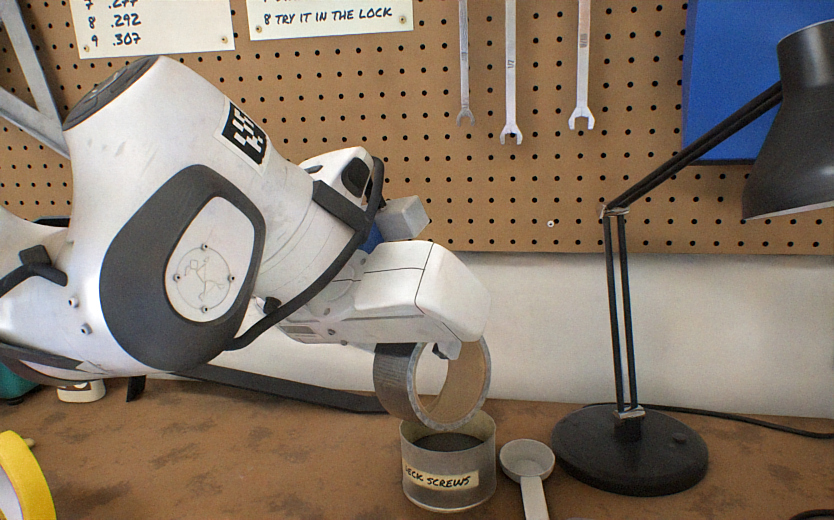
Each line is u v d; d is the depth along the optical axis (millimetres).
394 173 832
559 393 897
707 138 580
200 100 387
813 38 463
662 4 714
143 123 363
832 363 810
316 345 955
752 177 486
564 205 800
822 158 436
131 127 360
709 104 682
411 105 803
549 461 743
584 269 840
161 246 342
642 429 785
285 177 434
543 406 891
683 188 766
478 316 481
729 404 852
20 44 861
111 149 359
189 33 833
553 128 776
